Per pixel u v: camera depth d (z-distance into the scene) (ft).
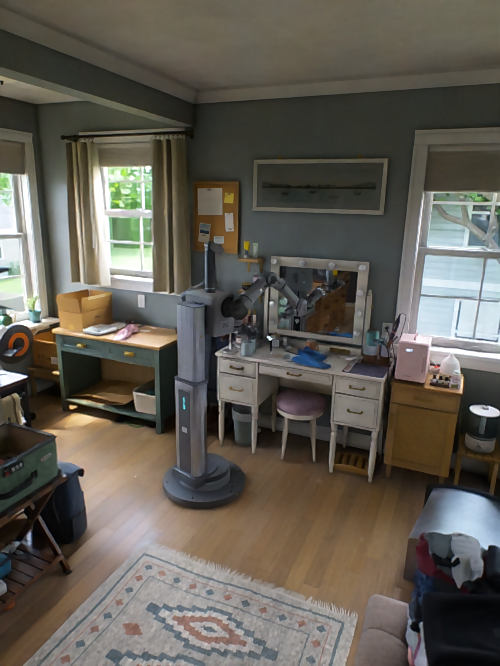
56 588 7.471
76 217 13.848
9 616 6.950
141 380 14.366
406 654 4.871
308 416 10.909
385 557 8.306
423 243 10.731
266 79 10.391
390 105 10.012
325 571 7.954
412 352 9.790
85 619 6.908
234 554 8.290
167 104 10.770
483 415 9.722
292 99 10.792
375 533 8.913
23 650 6.431
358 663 4.810
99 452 11.552
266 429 12.948
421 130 9.825
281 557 8.246
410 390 9.905
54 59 7.817
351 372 10.102
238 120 11.412
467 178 9.790
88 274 13.835
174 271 12.648
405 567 7.779
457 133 9.601
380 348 11.300
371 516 9.401
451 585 4.412
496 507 8.267
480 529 7.657
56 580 7.629
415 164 10.042
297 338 12.106
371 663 4.738
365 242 10.871
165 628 6.793
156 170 12.154
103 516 9.207
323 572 7.931
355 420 10.284
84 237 13.542
